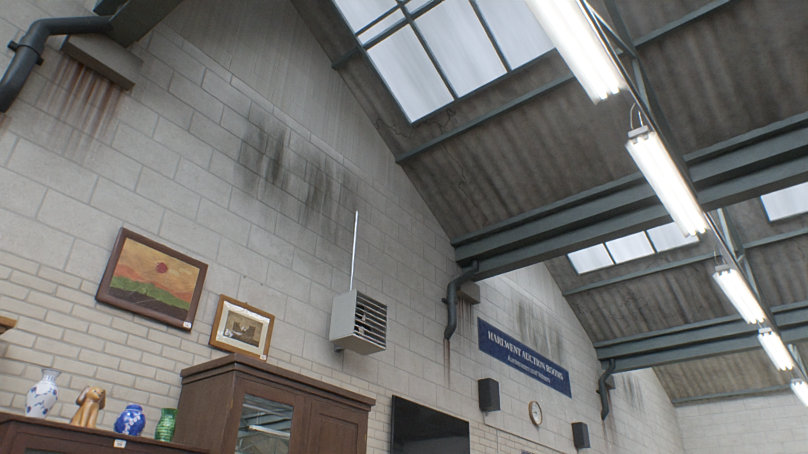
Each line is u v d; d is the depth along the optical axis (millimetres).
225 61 4695
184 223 3890
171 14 4383
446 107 5798
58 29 3450
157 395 3376
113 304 3297
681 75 4997
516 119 5700
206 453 2932
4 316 2877
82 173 3427
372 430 4749
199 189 4080
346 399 3837
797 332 8223
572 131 5596
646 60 5038
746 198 5171
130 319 3385
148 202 3720
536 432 7109
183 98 4221
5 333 2859
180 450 2836
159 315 3502
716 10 4601
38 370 2925
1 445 2278
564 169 5852
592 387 9145
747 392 11895
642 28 4877
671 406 12661
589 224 6003
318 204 5082
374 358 5053
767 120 5013
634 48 4854
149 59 4085
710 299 8596
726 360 11664
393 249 5816
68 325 3101
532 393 7354
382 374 5071
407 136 6197
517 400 6968
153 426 3302
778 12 4547
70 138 3436
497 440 6282
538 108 5591
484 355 6656
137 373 3318
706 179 5297
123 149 3694
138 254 3506
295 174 4960
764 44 4697
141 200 3683
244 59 4889
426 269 6210
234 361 3213
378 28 5568
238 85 4731
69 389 3012
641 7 4814
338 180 5428
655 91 5168
